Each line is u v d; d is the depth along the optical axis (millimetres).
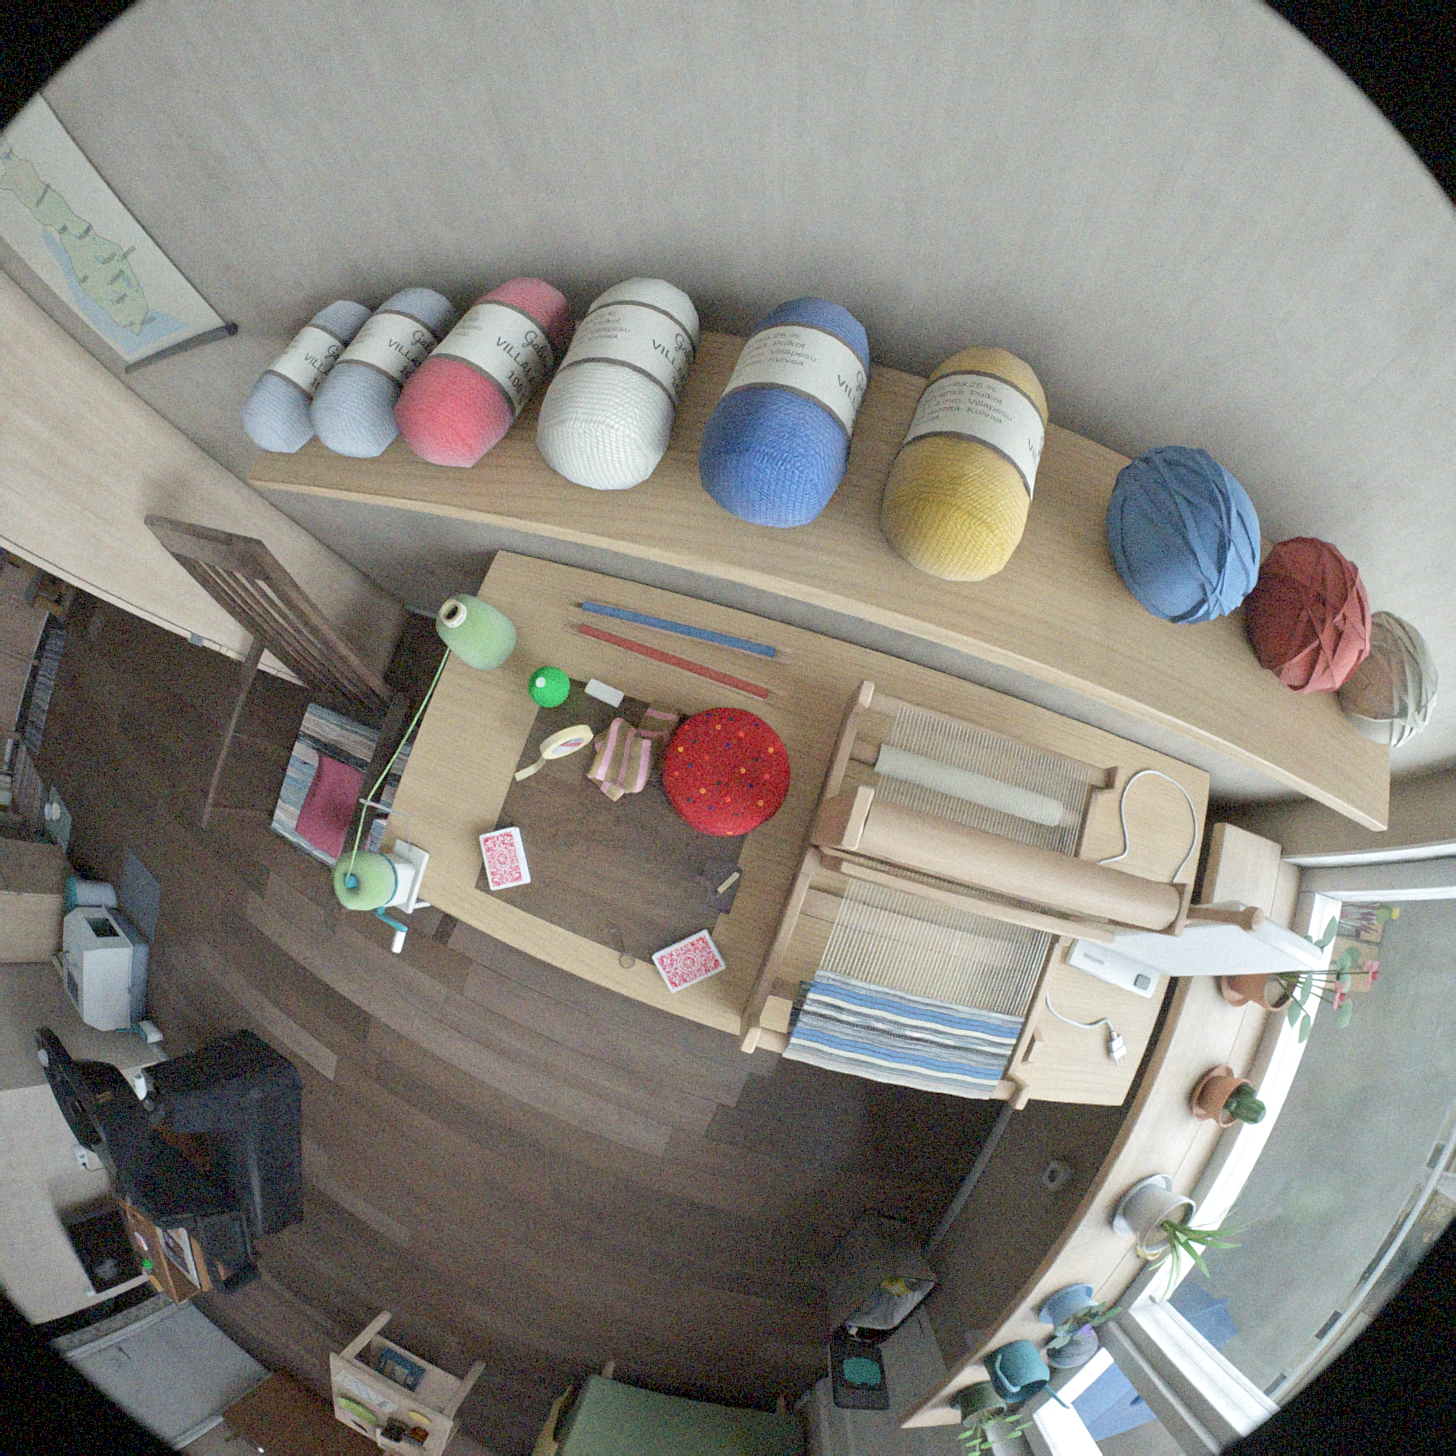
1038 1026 655
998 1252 807
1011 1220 857
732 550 295
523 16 106
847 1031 587
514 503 318
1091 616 267
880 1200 1173
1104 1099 600
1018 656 267
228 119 119
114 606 2101
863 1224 1112
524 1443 788
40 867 1375
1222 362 178
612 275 310
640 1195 1245
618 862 780
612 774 795
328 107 145
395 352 295
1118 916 425
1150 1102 563
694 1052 1357
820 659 824
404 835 819
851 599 283
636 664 849
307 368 310
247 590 761
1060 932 504
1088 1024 642
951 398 232
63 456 454
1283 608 203
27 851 1360
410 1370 823
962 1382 413
